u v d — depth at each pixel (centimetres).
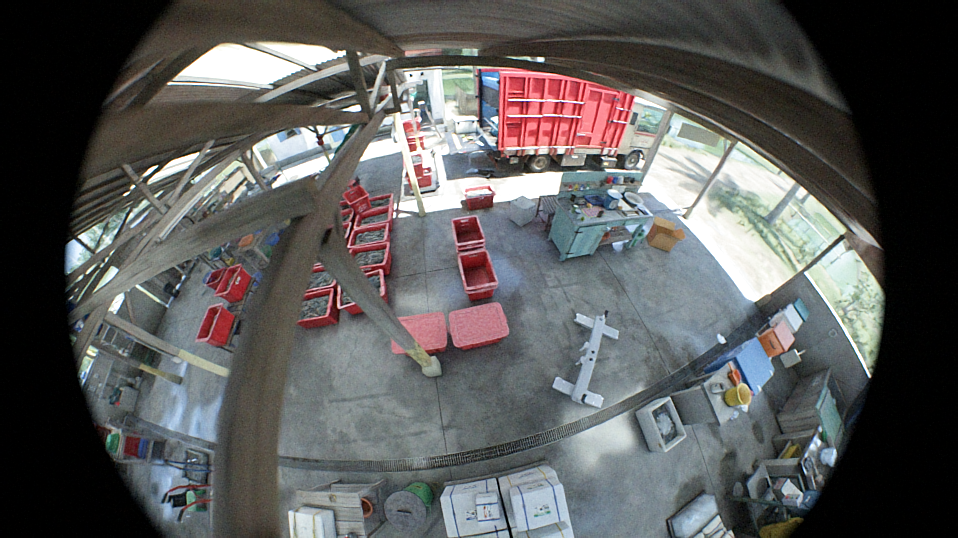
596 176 271.7
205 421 160.3
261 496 18.1
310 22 17.4
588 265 323.6
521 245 353.8
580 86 333.9
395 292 305.2
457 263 334.5
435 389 223.7
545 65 155.6
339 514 97.9
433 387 225.1
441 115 781.3
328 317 255.0
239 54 80.7
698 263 317.7
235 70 98.0
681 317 255.3
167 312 275.2
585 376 206.0
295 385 217.4
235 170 370.6
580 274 313.4
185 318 268.6
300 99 277.2
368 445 183.0
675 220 398.6
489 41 117.7
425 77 644.4
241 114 27.0
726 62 19.2
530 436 196.4
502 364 239.3
